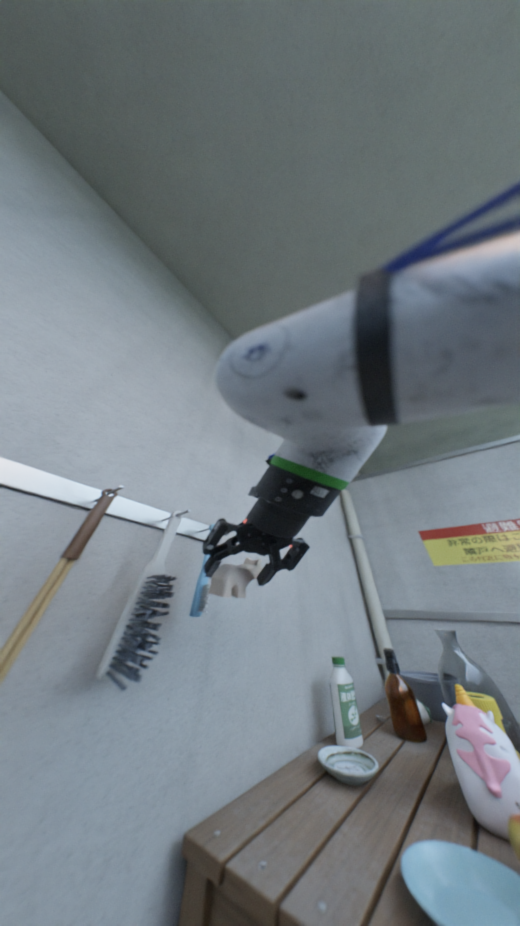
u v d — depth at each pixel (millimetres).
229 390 167
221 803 338
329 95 643
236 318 1141
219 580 312
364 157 728
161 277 902
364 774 373
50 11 564
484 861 249
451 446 1932
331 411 149
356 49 590
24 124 667
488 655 796
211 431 716
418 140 699
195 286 1033
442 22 560
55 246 557
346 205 815
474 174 749
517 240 95
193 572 463
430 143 703
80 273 581
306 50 593
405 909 220
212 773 345
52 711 259
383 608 1036
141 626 313
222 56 603
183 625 405
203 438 671
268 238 893
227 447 744
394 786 379
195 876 264
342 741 484
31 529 310
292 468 269
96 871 236
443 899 225
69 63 617
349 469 268
